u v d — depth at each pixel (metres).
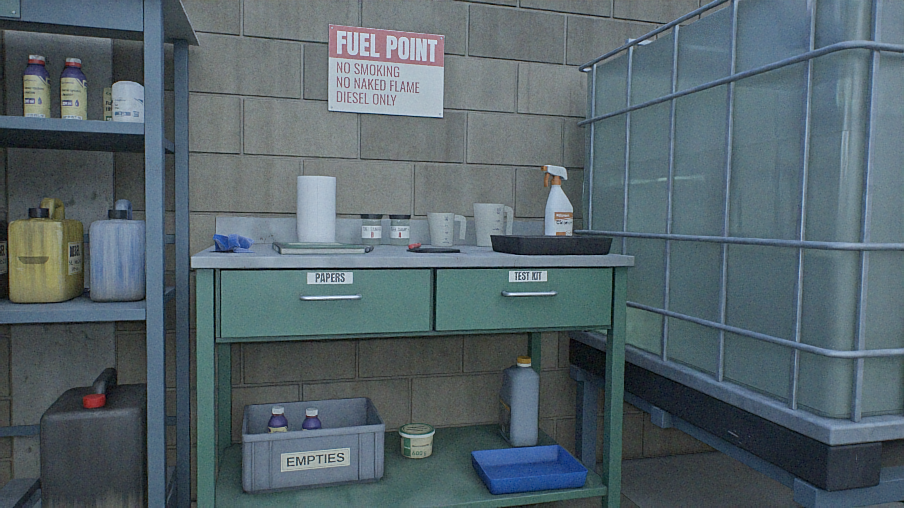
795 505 2.245
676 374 1.765
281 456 1.760
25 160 1.993
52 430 1.628
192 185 2.130
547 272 1.724
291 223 2.154
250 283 1.516
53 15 1.488
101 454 1.667
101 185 2.055
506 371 2.207
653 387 1.881
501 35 2.395
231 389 2.125
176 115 2.012
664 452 2.694
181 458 2.075
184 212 2.035
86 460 1.657
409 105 2.308
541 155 2.466
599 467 2.560
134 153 2.079
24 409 2.032
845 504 1.332
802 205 1.360
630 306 2.002
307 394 2.275
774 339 1.421
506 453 1.991
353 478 1.823
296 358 2.255
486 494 1.776
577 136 2.501
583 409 2.364
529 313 1.717
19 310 1.514
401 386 2.367
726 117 1.589
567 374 2.549
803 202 1.359
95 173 2.048
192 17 2.102
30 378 2.032
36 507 1.791
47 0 1.483
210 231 2.153
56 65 2.001
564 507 2.199
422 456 2.036
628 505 2.223
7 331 2.008
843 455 1.290
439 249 1.813
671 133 1.810
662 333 1.850
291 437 1.761
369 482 1.842
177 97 2.010
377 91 2.274
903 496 1.375
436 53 2.324
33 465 2.048
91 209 2.051
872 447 1.310
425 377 2.392
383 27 2.273
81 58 2.019
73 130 1.515
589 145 2.281
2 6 1.456
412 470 1.935
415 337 2.370
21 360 2.022
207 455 1.524
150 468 1.603
